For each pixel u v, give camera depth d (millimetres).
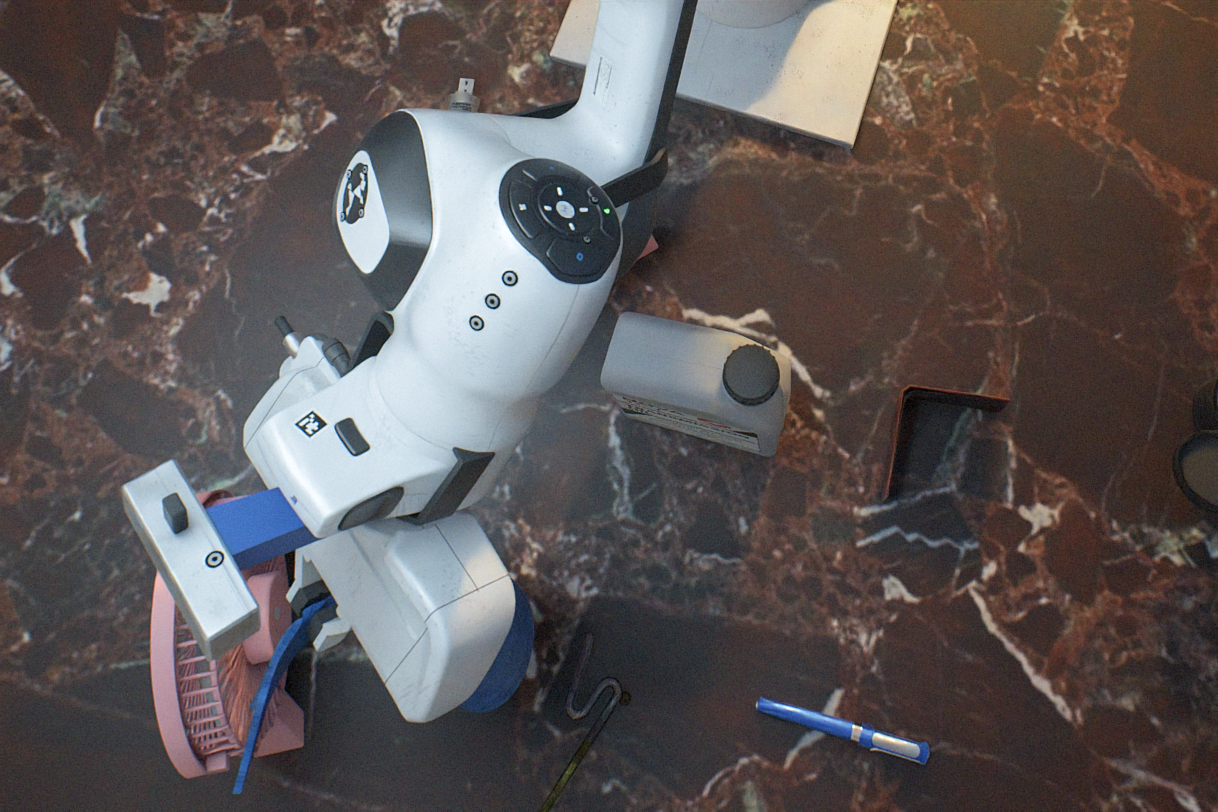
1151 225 1358
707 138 1387
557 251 717
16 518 1274
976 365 1314
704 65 1398
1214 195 1369
